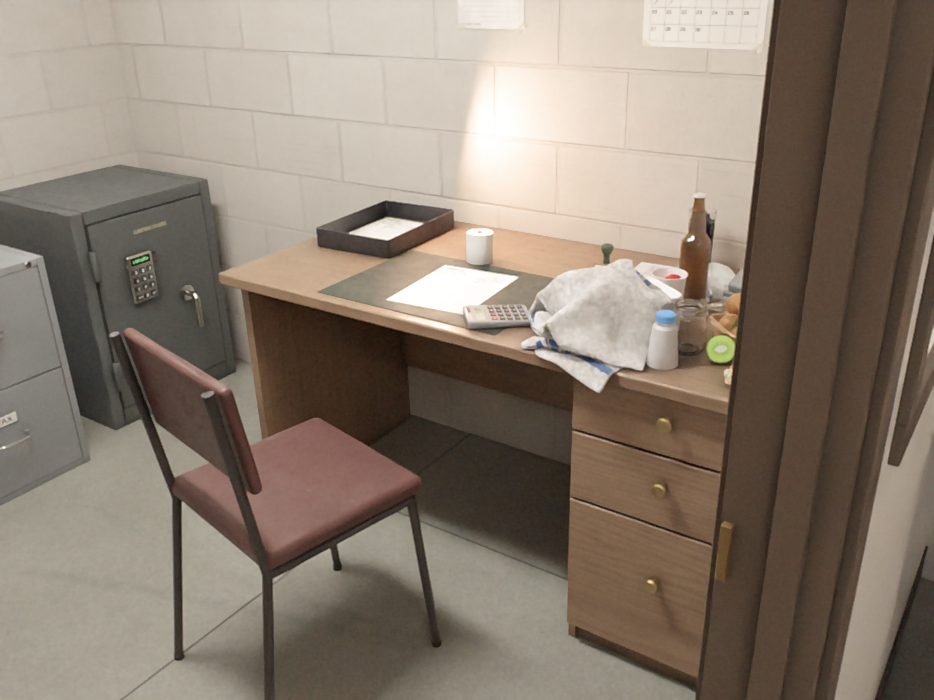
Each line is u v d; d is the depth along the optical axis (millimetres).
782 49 624
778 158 652
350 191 2920
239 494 1564
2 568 2394
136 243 2973
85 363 3029
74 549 2463
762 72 2045
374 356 2855
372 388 2883
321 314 2596
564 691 1947
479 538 2462
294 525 1731
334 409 2743
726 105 2119
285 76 2902
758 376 723
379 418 2952
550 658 2038
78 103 3259
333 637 2119
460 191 2662
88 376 3049
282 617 2188
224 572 2354
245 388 3358
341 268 2316
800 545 744
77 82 3238
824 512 733
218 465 1650
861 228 636
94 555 2436
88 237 2823
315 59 2802
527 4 2320
